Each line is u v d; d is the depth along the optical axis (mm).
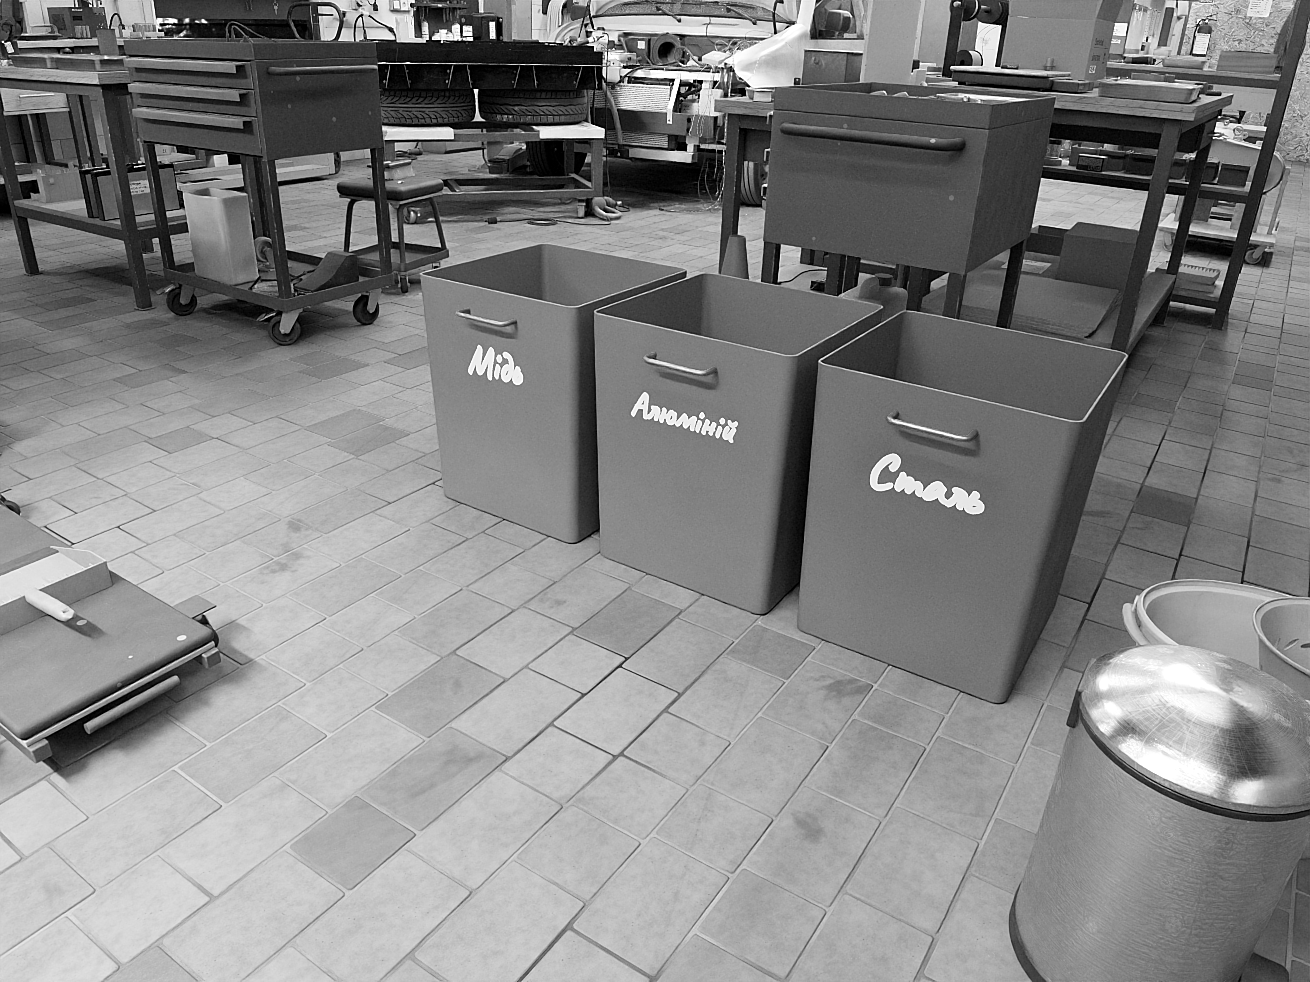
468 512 2043
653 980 1053
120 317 3256
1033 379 1665
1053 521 1346
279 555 1855
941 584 1479
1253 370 3146
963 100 1875
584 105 5086
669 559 1787
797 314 1880
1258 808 827
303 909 1118
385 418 2505
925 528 1458
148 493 2071
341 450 2313
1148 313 2979
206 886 1141
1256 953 1096
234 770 1322
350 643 1602
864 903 1155
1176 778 853
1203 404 2822
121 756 1336
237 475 2166
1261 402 2856
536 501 1933
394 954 1068
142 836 1206
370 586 1765
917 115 1781
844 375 1437
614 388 1703
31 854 1171
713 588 1752
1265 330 3614
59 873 1144
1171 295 3545
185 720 1410
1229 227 4977
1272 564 1948
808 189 1956
